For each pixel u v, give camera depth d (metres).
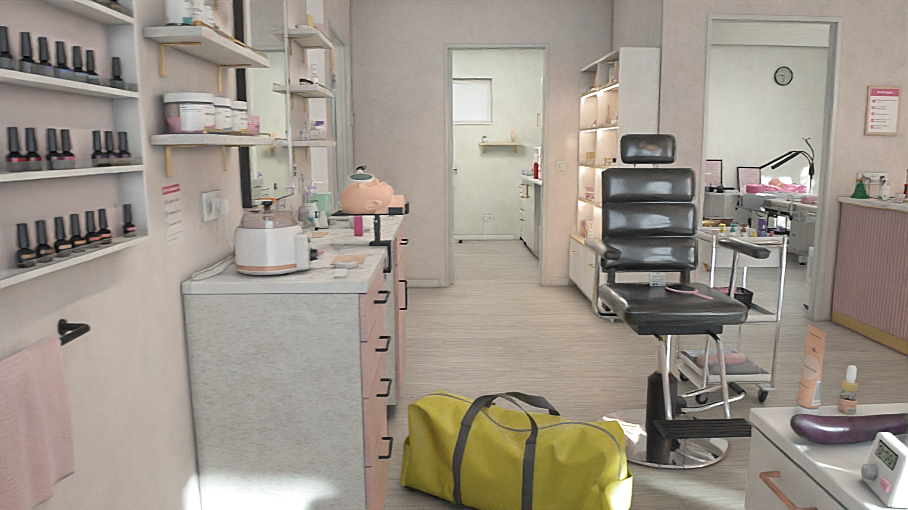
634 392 3.269
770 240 2.875
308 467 1.719
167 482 1.528
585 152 5.588
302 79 2.798
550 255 5.787
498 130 8.545
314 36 2.820
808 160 7.906
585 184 5.635
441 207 5.708
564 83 5.536
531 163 8.621
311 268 1.816
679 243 2.847
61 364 0.994
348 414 1.694
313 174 4.364
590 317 4.737
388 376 2.912
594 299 2.683
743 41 8.110
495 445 2.123
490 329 4.445
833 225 4.446
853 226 4.268
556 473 2.023
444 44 5.469
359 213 2.166
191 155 1.708
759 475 1.011
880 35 4.228
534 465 2.049
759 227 3.039
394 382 2.917
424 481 2.284
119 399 1.305
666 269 2.865
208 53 1.682
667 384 2.340
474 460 2.151
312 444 1.708
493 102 8.484
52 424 0.968
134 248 1.382
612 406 3.095
